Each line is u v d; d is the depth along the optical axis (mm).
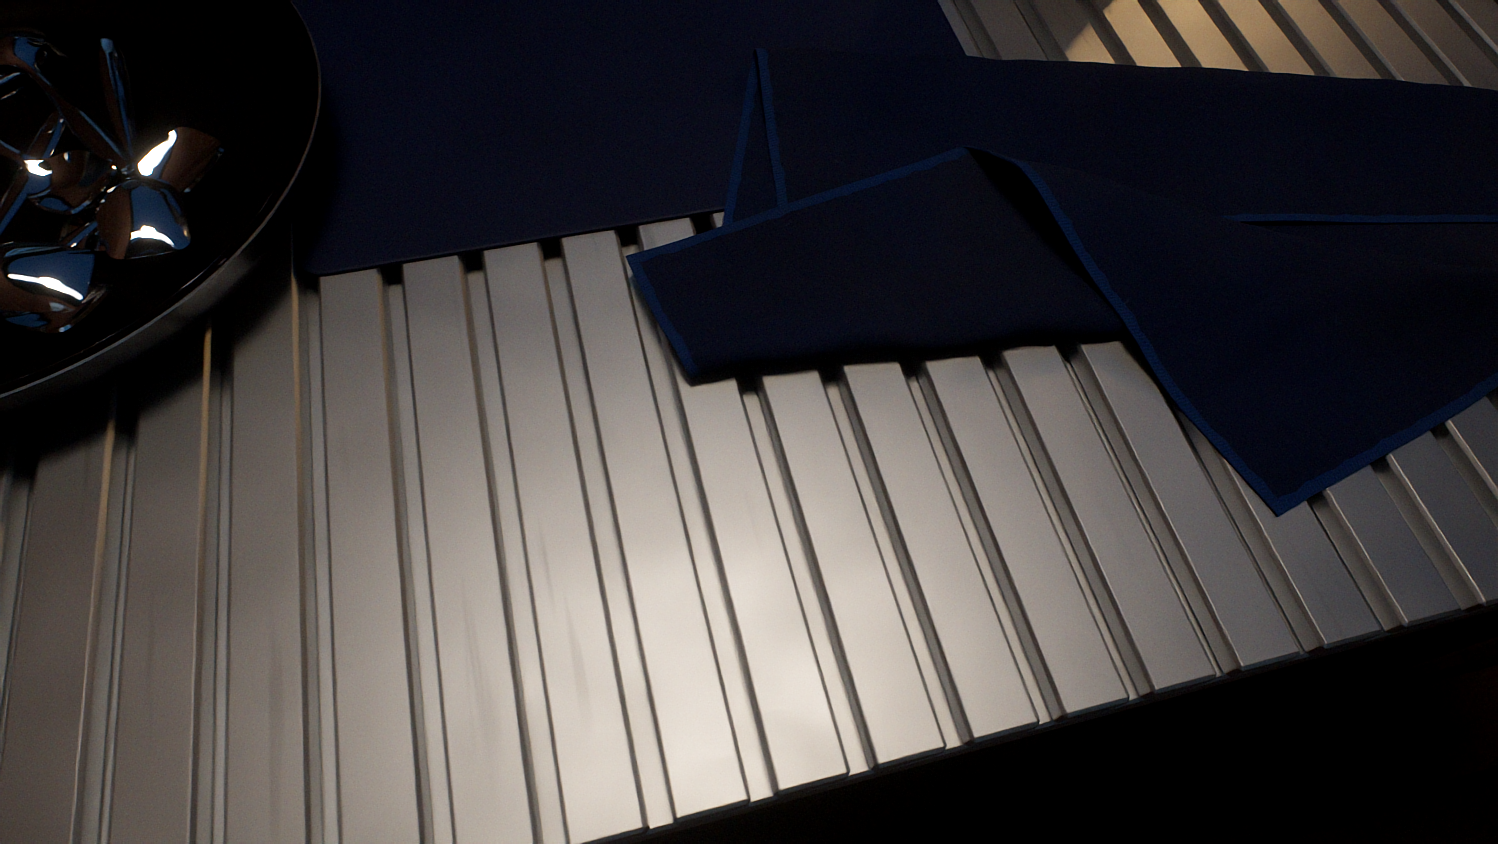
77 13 443
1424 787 1019
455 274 383
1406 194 428
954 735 314
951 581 328
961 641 318
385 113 423
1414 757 1033
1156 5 492
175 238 369
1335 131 444
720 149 422
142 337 331
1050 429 361
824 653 326
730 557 329
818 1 476
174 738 291
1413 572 339
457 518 331
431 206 398
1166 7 490
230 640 306
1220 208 418
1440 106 449
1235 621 326
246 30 433
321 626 322
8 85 421
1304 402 371
